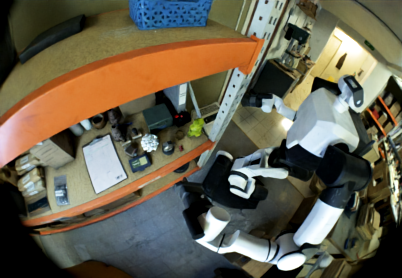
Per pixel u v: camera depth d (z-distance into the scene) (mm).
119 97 178
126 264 405
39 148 228
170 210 990
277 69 1932
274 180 1401
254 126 1971
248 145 1714
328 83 446
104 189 424
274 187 1332
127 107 710
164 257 607
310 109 381
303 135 358
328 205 164
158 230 810
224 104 549
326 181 202
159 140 706
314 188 1262
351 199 450
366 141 223
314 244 125
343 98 280
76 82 111
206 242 225
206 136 860
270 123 2086
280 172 534
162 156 647
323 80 464
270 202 1190
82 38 186
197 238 213
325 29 2311
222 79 1573
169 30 255
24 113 50
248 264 457
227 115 579
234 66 336
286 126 2116
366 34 1234
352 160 169
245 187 1110
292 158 428
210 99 1727
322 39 2508
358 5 634
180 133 770
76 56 137
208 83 1444
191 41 224
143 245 645
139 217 849
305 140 342
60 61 121
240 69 411
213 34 284
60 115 109
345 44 2812
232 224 982
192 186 421
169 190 1134
